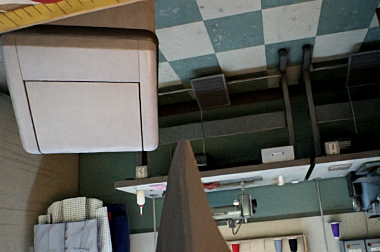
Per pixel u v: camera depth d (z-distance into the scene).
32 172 2.035
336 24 1.708
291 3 1.519
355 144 1.963
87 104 0.759
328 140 2.015
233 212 1.903
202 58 1.926
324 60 2.073
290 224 2.197
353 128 2.256
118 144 0.826
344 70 2.230
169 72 2.051
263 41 1.809
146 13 0.753
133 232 2.365
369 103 2.015
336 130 2.273
